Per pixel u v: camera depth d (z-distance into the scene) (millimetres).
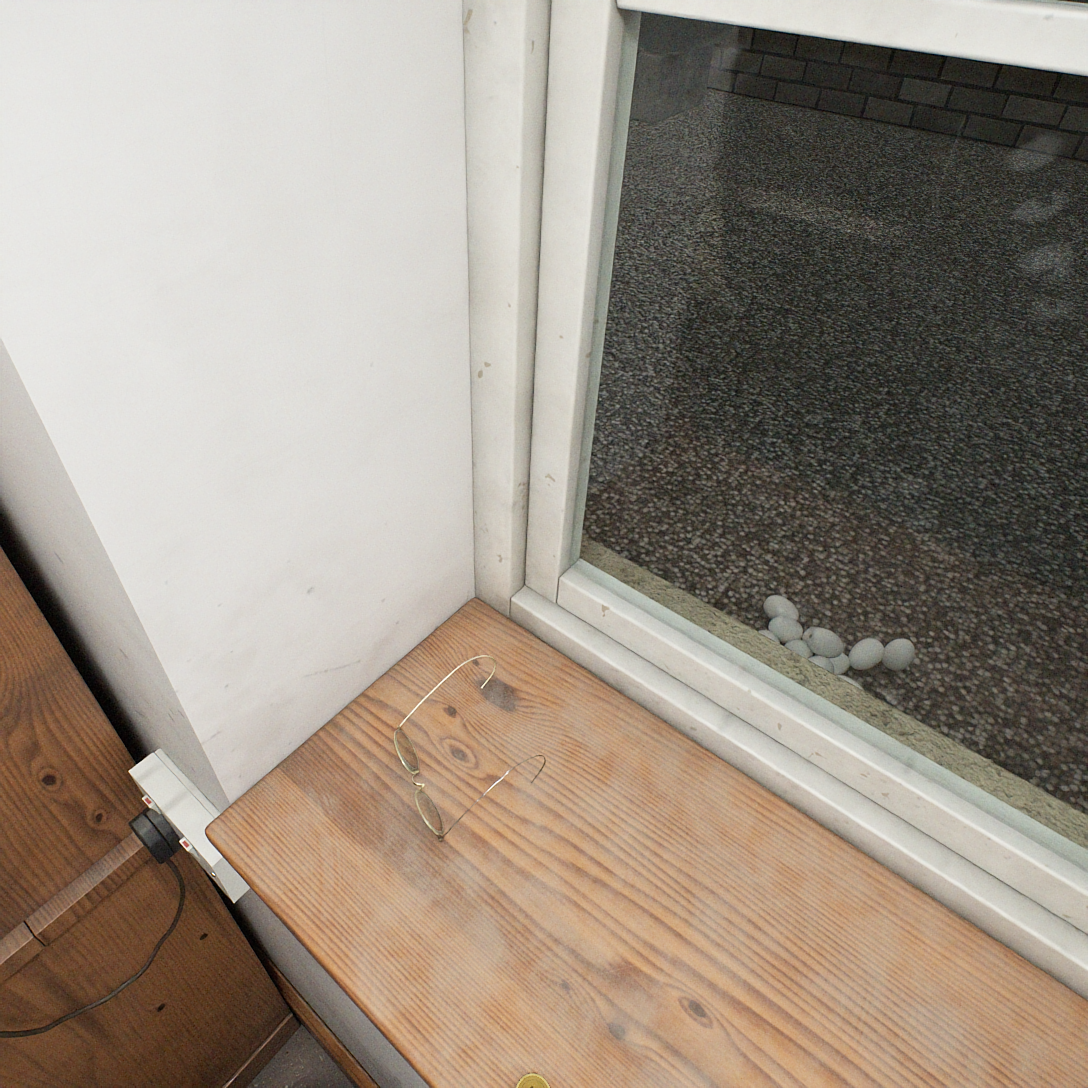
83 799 766
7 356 358
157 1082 1128
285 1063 1406
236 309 438
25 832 727
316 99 417
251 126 395
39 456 428
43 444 405
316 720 701
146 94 349
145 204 371
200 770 670
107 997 864
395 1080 992
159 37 343
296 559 578
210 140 382
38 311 356
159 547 472
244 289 436
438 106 485
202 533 494
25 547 663
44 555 614
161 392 425
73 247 355
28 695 660
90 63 327
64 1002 873
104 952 889
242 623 563
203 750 597
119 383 403
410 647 776
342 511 594
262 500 522
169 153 369
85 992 895
